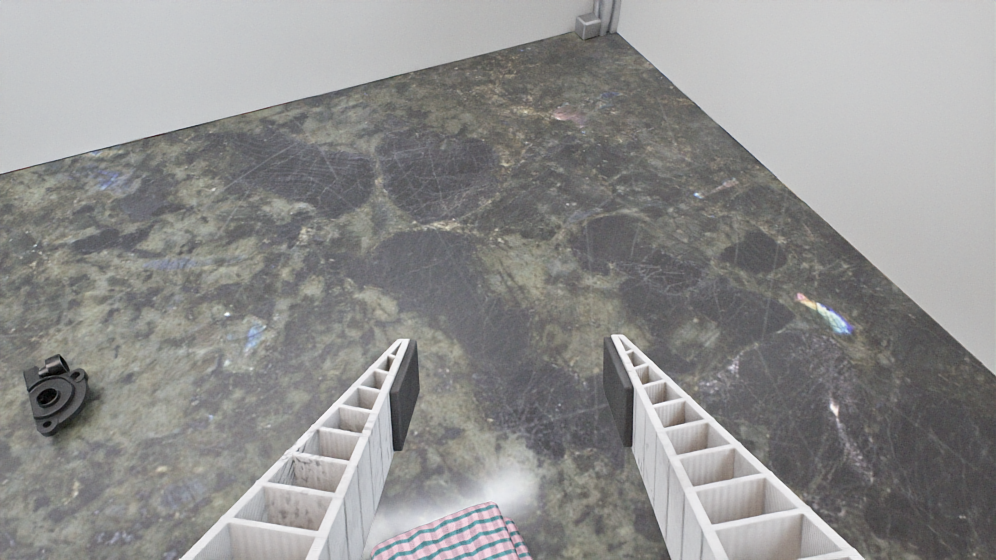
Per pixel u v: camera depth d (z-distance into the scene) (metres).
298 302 0.454
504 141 0.569
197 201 0.514
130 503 0.364
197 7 0.507
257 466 0.379
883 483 0.381
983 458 0.392
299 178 0.534
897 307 0.463
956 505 0.373
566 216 0.513
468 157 0.555
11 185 0.521
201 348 0.429
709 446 0.125
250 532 0.097
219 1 0.511
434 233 0.498
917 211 0.441
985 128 0.384
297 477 0.117
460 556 0.335
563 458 0.386
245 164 0.543
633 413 0.144
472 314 0.451
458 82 0.623
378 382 0.154
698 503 0.099
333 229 0.499
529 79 0.629
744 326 0.450
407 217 0.508
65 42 0.484
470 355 0.430
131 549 0.348
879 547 0.358
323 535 0.094
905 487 0.380
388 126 0.579
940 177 0.419
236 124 0.576
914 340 0.445
